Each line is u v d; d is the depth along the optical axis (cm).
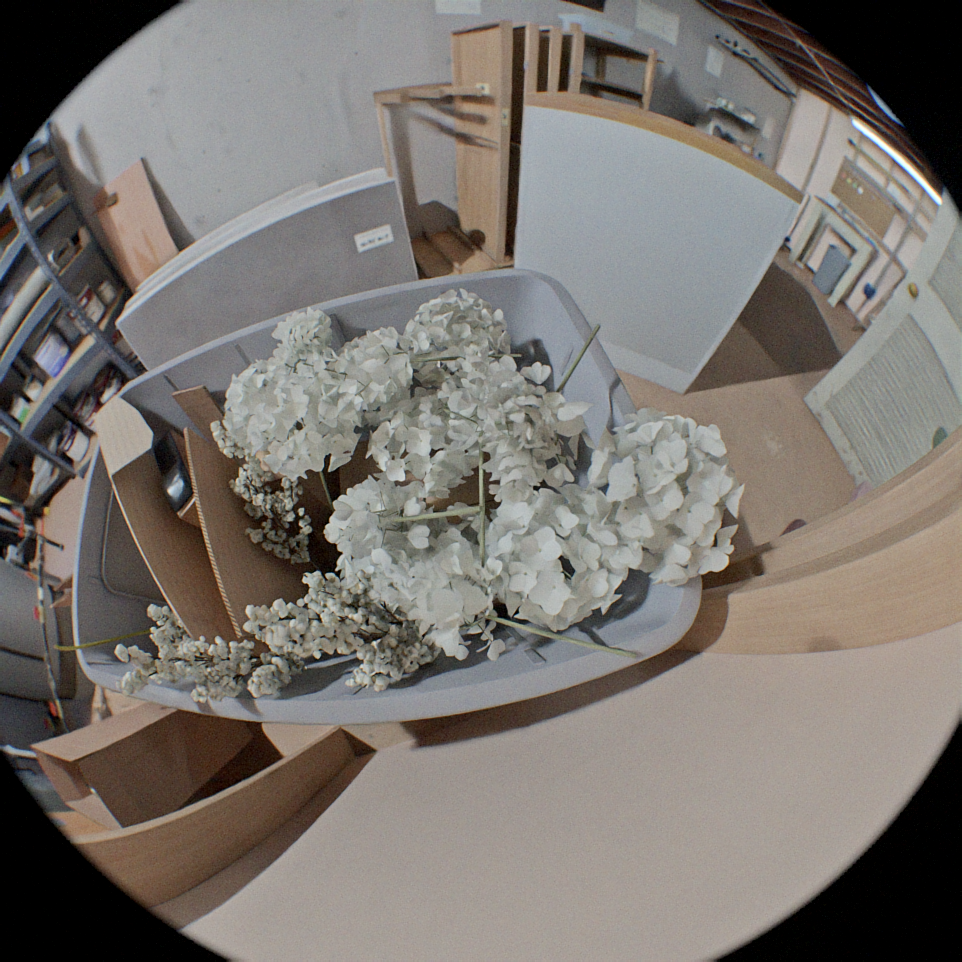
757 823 7.2
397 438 38.6
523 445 25.8
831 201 115.9
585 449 41.2
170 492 34.7
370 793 41.1
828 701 12.4
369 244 112.2
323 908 9.3
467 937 6.4
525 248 94.7
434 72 81.0
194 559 38.5
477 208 143.9
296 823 29.9
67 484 107.8
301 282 110.2
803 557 29.9
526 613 26.7
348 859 19.7
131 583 35.1
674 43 57.9
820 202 122.1
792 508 97.6
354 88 76.8
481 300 42.5
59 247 36.8
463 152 122.9
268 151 86.5
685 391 120.9
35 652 33.9
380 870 17.3
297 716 21.2
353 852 21.4
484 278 43.0
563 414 24.2
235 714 20.5
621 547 22.9
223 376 44.8
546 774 31.6
